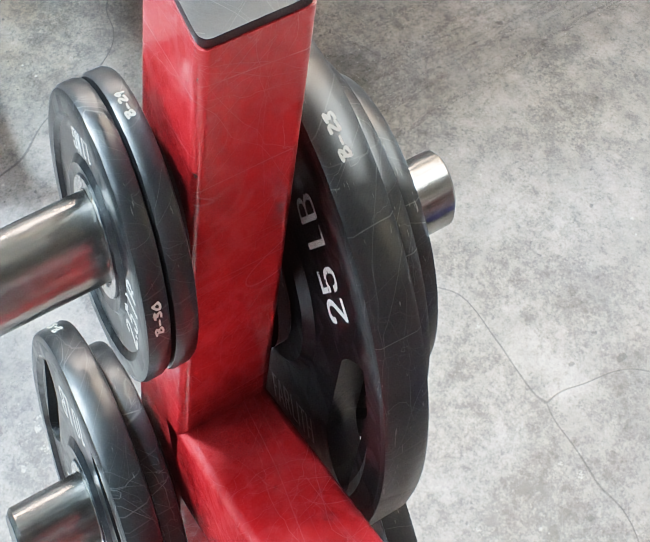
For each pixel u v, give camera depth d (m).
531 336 1.873
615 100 2.184
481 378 1.828
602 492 1.710
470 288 1.930
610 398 1.804
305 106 0.837
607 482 1.719
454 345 1.865
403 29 2.300
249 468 0.943
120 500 0.953
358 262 0.823
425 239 0.917
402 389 0.851
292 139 0.799
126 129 0.765
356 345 0.873
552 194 2.048
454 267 1.956
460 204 2.036
